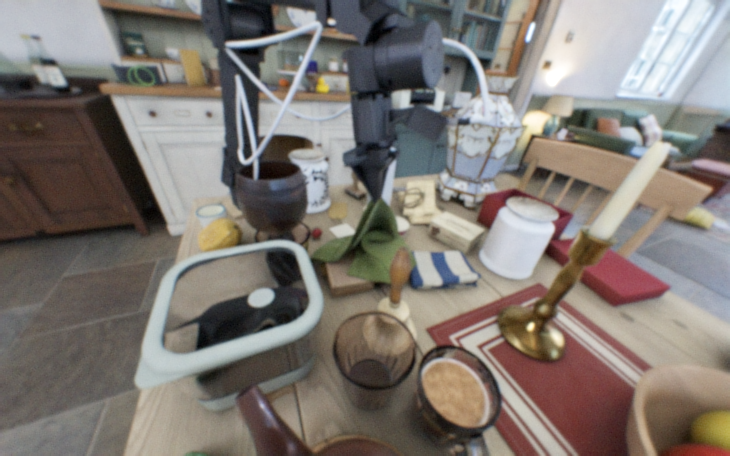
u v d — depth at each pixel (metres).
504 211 0.494
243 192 0.427
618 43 3.164
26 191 1.344
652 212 2.735
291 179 0.437
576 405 0.315
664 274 1.831
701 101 4.384
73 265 1.436
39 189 1.363
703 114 4.330
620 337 0.410
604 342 0.397
